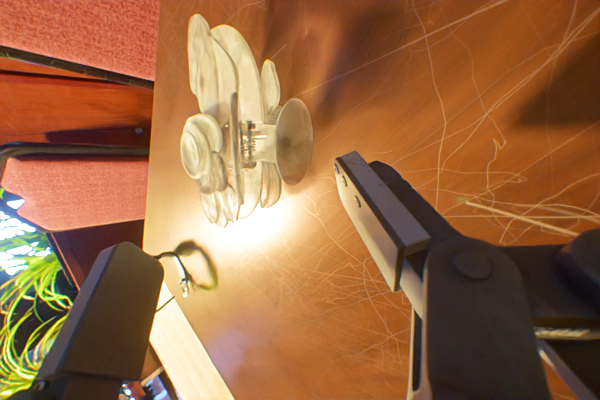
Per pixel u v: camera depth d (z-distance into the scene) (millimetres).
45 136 1096
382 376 142
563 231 72
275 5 110
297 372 209
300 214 143
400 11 80
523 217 77
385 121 95
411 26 80
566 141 66
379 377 144
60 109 1050
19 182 577
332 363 171
